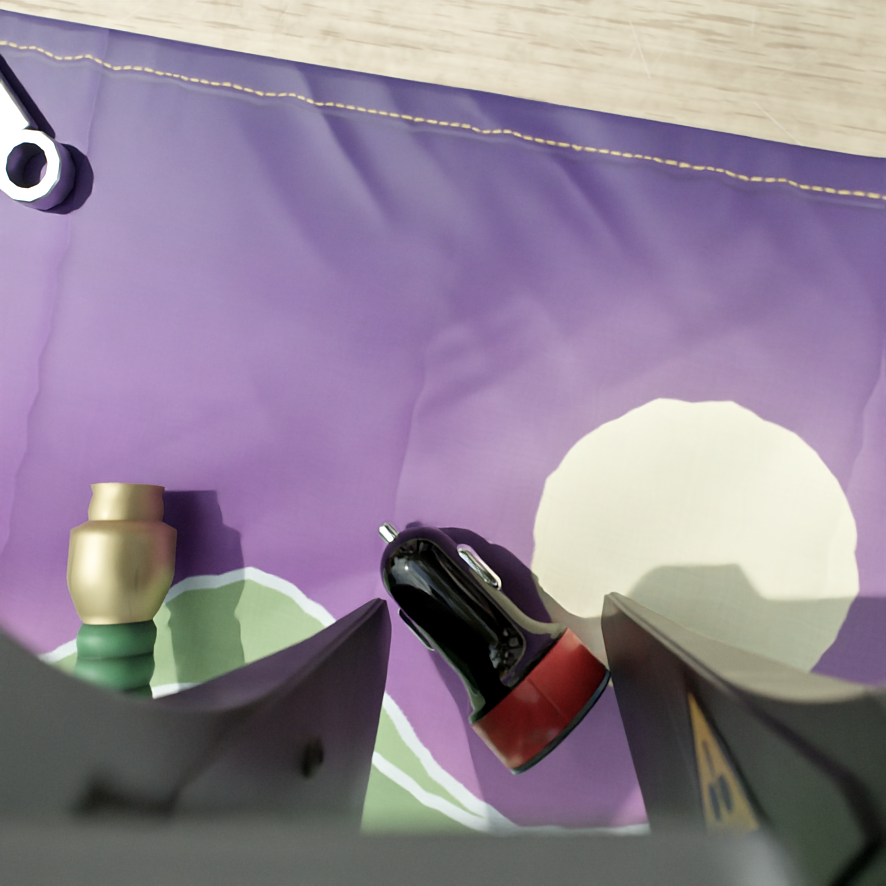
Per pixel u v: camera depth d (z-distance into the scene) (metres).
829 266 0.144
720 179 0.147
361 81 0.156
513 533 0.153
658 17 0.149
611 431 0.151
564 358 0.152
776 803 0.063
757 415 0.147
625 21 0.150
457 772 0.156
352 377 0.157
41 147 0.158
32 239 0.166
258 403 0.160
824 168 0.144
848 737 0.051
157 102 0.162
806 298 0.145
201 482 0.162
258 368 0.160
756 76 0.147
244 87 0.159
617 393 0.150
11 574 0.168
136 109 0.163
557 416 0.152
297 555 0.160
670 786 0.098
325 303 0.158
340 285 0.157
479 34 0.153
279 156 0.159
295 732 0.081
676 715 0.092
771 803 0.064
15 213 0.167
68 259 0.165
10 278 0.167
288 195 0.158
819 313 0.145
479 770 0.155
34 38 0.165
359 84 0.156
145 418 0.164
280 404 0.159
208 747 0.061
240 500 0.161
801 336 0.145
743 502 0.148
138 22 0.163
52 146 0.158
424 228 0.155
